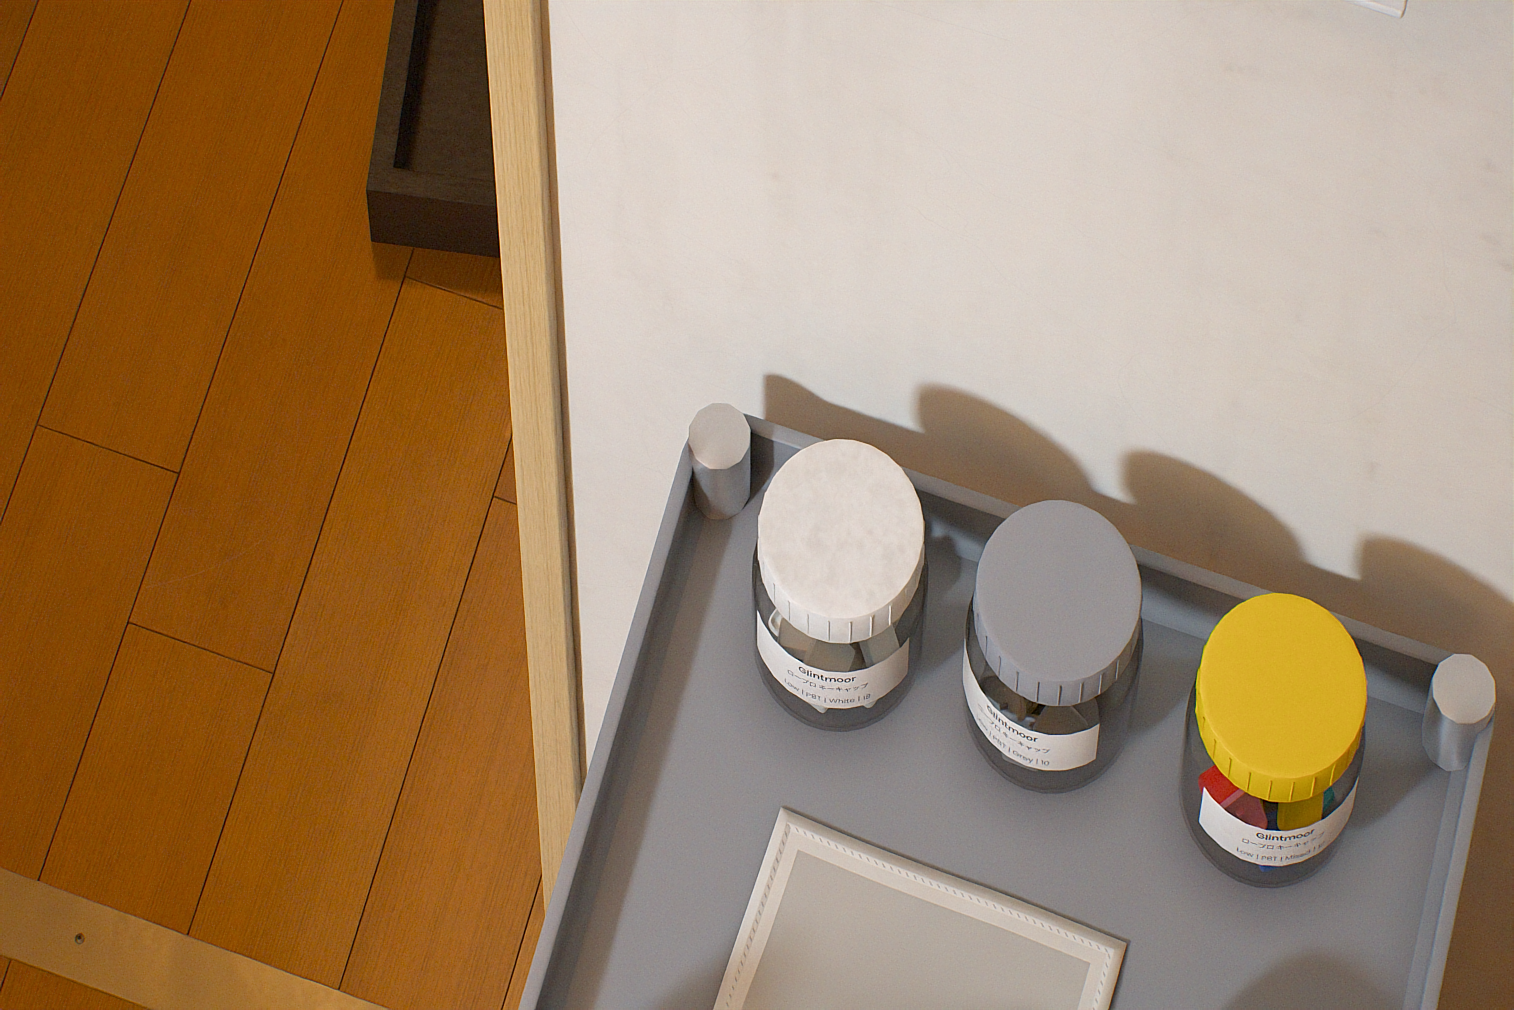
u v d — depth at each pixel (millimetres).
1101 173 1617
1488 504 1684
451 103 2722
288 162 2712
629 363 1806
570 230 1753
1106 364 1700
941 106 1620
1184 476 1736
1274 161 1580
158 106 2728
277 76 2738
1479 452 1663
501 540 2606
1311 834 1670
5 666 2570
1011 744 1692
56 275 2678
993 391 1737
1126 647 1664
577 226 1749
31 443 2630
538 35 1662
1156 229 1630
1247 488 1728
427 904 2510
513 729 2556
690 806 1713
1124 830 1710
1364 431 1677
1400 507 1704
